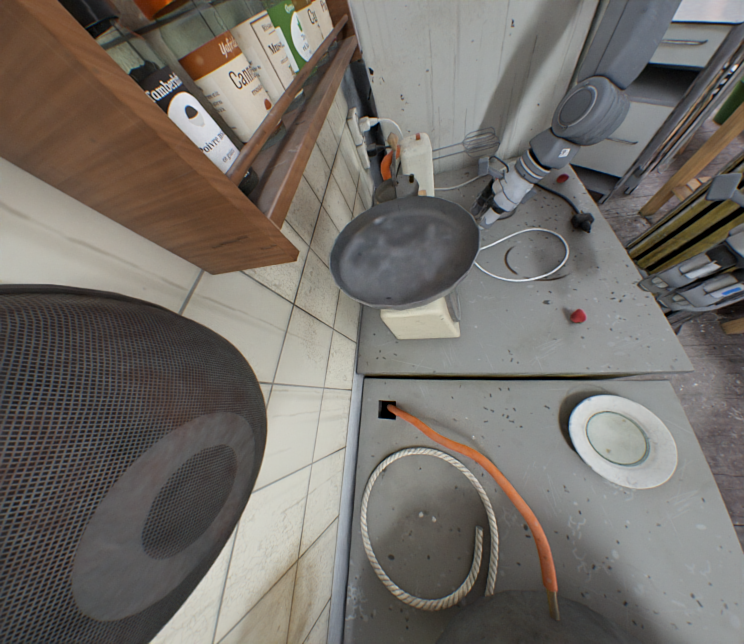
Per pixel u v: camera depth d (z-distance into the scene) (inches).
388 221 12.71
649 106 36.16
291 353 9.94
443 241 11.53
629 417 12.65
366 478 15.35
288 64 7.33
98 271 4.20
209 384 3.38
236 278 7.42
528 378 17.62
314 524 10.39
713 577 9.08
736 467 28.37
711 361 34.69
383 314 12.53
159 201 3.94
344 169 18.13
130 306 3.46
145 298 4.95
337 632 11.56
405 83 18.78
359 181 21.97
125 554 2.04
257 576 7.01
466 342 16.00
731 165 14.86
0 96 2.31
